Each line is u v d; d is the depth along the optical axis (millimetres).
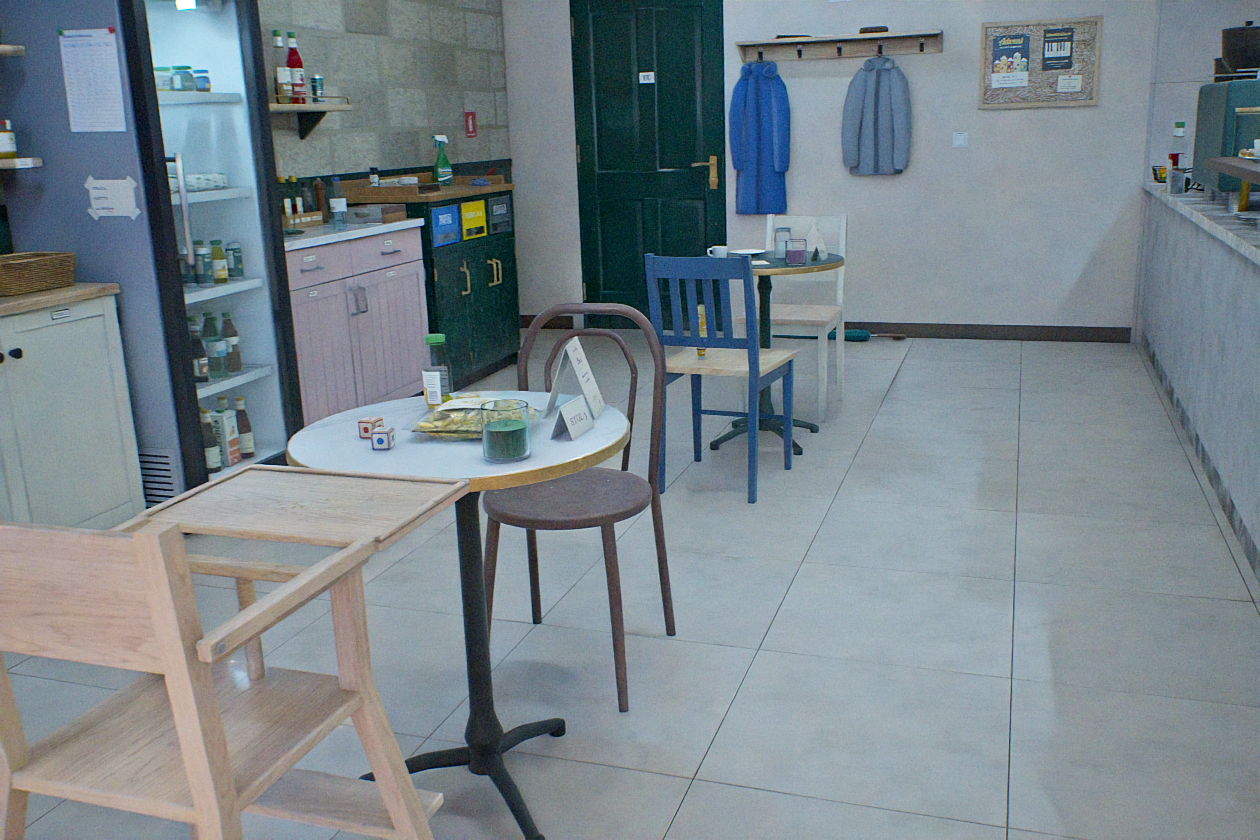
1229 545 3403
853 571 3310
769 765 2330
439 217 5408
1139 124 6092
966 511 3776
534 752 2410
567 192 7228
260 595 3292
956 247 6550
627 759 2371
